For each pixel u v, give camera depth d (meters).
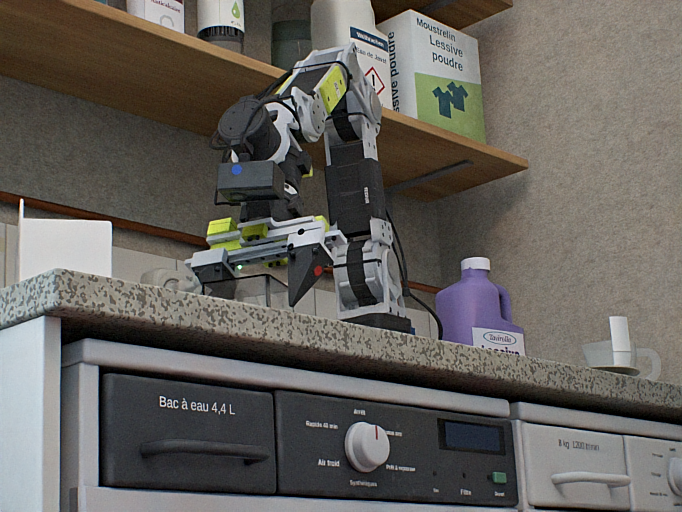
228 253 1.536
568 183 2.339
